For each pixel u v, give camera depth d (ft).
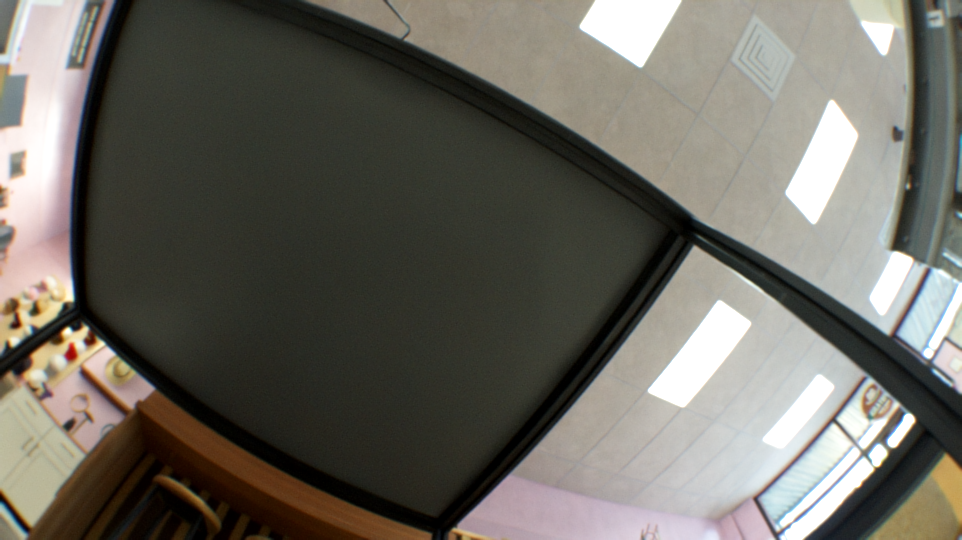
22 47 3.144
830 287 10.671
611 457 13.052
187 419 3.455
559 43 8.266
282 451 3.382
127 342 2.960
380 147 2.359
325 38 2.077
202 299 2.748
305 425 3.223
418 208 2.507
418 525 3.593
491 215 2.529
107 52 1.781
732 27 7.850
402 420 3.159
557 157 2.395
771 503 17.237
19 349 1.635
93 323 2.739
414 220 2.536
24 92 2.310
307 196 2.461
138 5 1.747
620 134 9.066
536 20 8.055
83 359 6.337
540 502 12.596
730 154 9.163
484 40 8.244
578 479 13.479
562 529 11.734
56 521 1.247
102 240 2.523
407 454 3.321
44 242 7.355
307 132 2.303
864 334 0.904
